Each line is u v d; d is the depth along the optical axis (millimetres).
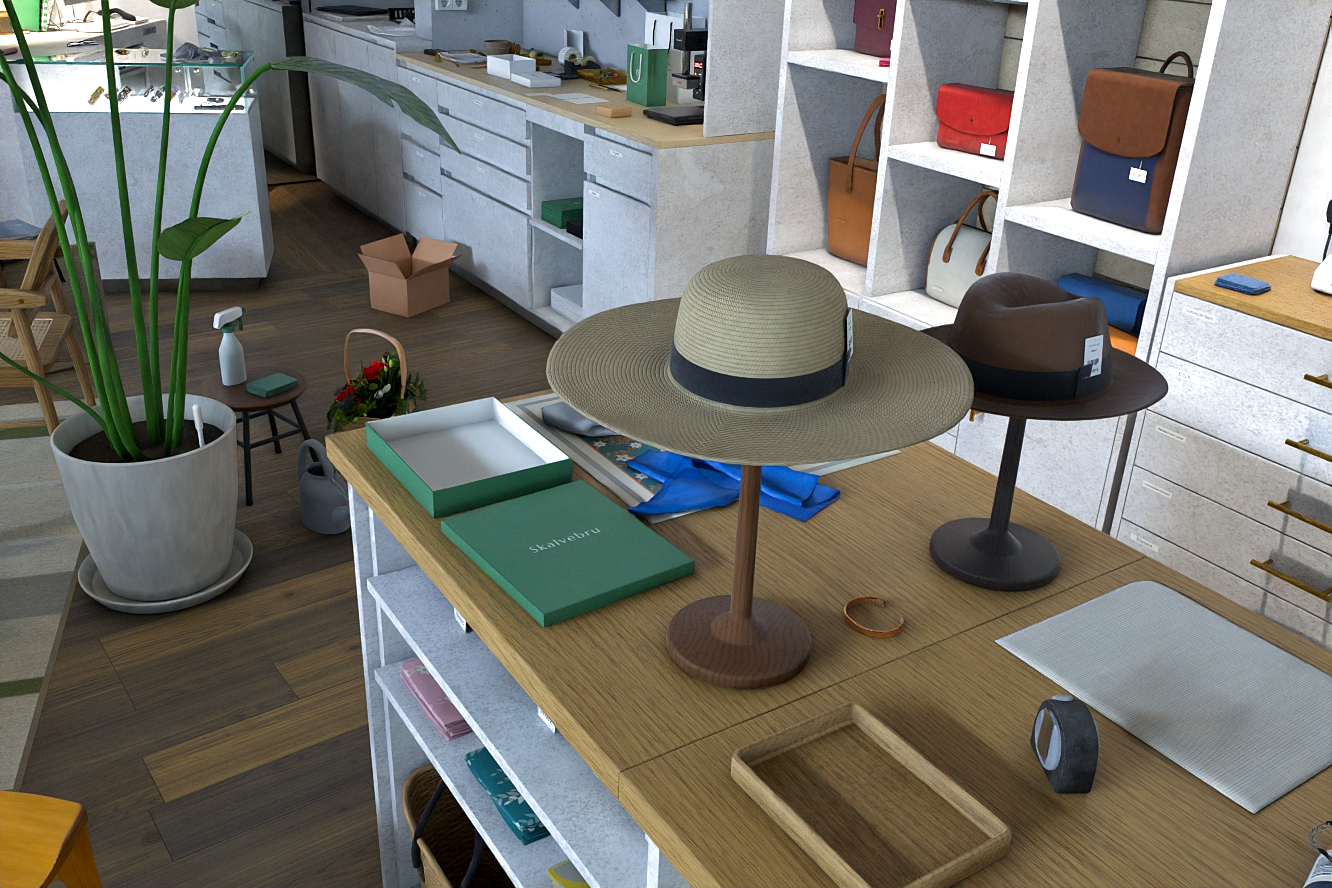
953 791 996
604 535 1372
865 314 1226
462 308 4926
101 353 2578
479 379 4225
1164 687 1164
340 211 6295
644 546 1353
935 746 1076
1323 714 1134
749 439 938
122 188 2632
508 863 1414
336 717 2490
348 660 2674
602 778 1061
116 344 4406
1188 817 1003
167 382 4095
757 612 1230
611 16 4928
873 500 1514
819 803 993
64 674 2588
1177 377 2513
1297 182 2649
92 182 4714
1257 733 1103
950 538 1392
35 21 5269
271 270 5305
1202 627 1264
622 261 3980
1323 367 2242
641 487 1521
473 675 1488
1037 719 1057
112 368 2707
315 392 4063
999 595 1316
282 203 6405
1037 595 1319
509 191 4609
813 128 3571
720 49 3641
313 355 4378
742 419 978
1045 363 1194
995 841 936
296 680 2600
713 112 3715
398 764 1849
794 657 1165
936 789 1012
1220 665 1201
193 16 6031
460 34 5447
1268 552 2416
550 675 1152
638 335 1147
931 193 3302
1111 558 1401
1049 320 1184
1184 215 2479
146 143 4684
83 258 2575
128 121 4639
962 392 1037
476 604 1261
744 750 1026
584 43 5158
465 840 1919
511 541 1352
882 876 921
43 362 3286
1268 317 2314
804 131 3556
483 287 5137
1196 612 1292
